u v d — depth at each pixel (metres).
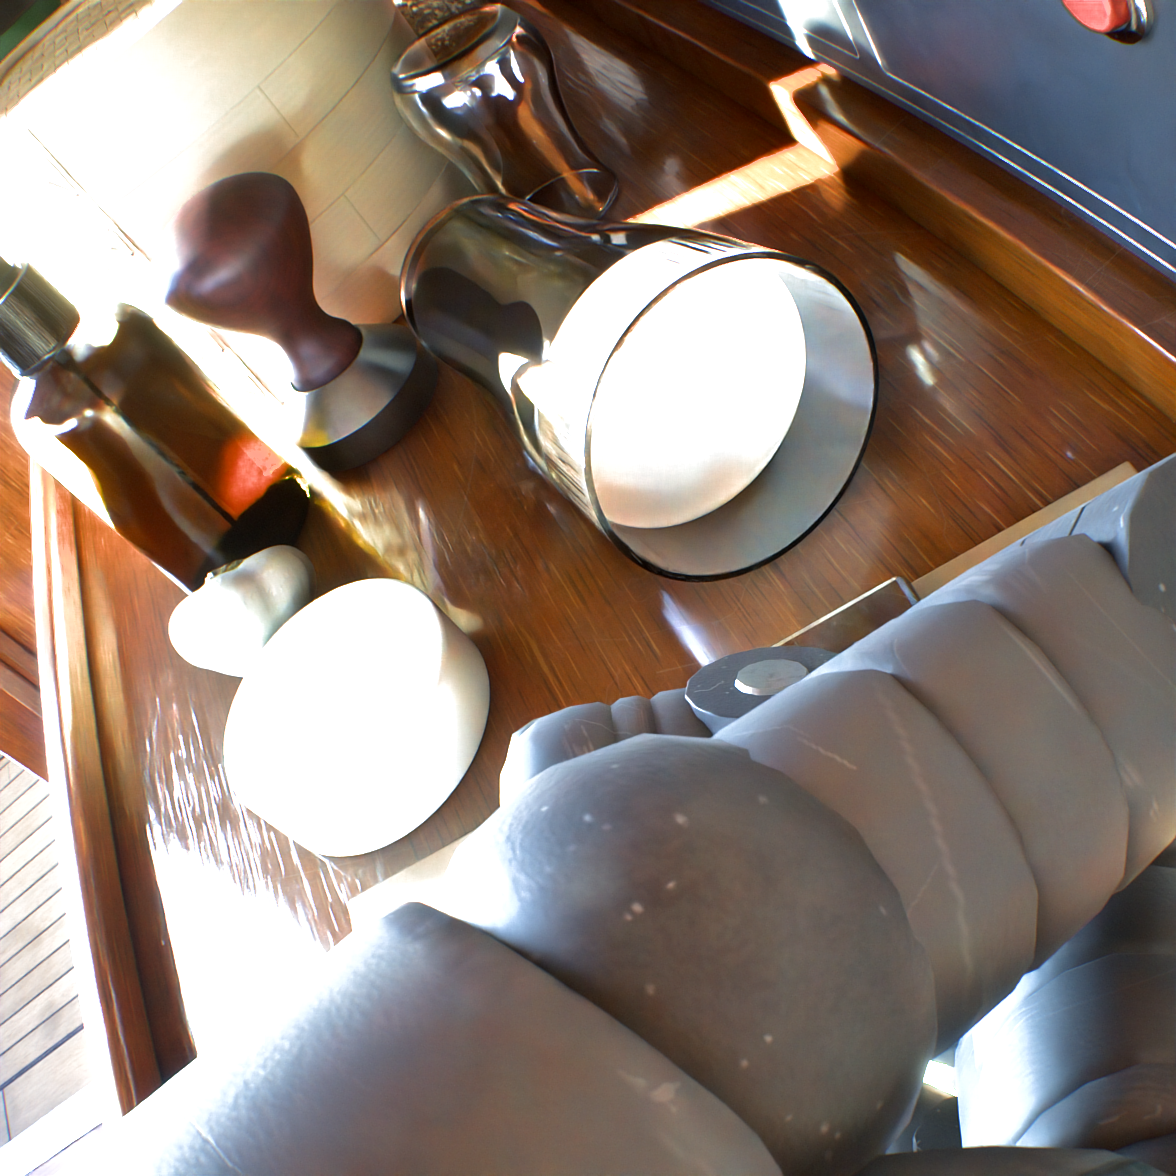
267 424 0.476
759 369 0.331
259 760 0.343
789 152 0.422
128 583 0.466
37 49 0.462
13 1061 1.699
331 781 0.326
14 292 0.329
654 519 0.338
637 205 0.443
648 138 0.466
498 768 0.336
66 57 0.407
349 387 0.416
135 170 0.384
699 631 0.330
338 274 0.448
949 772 0.052
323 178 0.423
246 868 0.360
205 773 0.389
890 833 0.051
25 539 0.978
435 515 0.400
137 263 0.413
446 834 0.333
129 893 0.378
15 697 1.073
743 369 0.329
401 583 0.353
